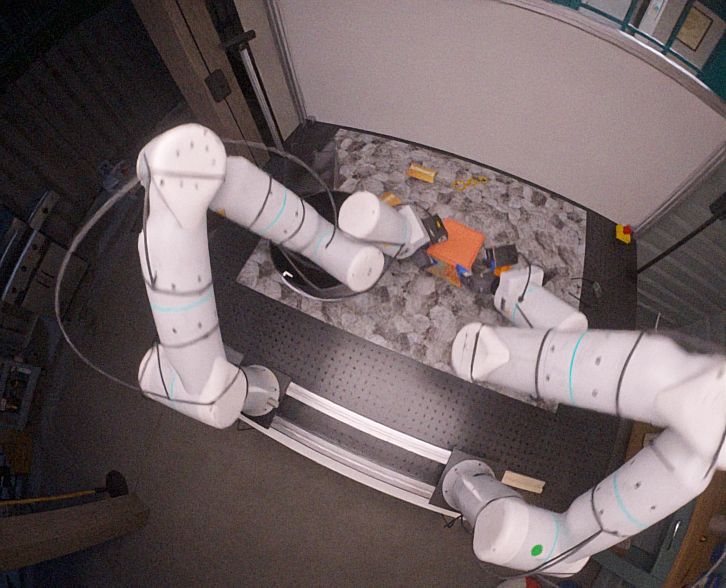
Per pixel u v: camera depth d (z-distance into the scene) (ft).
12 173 4.620
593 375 0.884
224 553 4.389
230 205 1.381
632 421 4.757
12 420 5.000
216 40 2.860
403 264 3.280
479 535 1.254
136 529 4.197
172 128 9.346
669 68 1.243
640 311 5.093
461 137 3.532
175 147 0.860
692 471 0.536
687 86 1.229
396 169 3.786
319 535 4.569
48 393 5.748
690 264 3.226
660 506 0.601
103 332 6.348
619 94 1.875
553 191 3.556
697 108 1.362
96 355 6.118
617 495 0.795
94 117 6.832
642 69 1.490
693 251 3.039
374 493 4.846
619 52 1.506
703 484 0.494
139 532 4.443
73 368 6.013
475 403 2.717
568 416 2.565
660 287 4.165
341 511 4.743
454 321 3.019
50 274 5.458
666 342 0.698
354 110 3.825
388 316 3.084
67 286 6.152
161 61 8.034
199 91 3.273
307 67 3.308
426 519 4.589
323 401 2.697
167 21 2.088
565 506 2.216
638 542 3.123
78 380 5.878
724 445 0.367
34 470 4.780
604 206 3.240
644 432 4.040
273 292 3.262
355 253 1.846
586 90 2.073
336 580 4.178
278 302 3.220
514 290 1.784
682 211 2.652
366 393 2.828
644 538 3.037
